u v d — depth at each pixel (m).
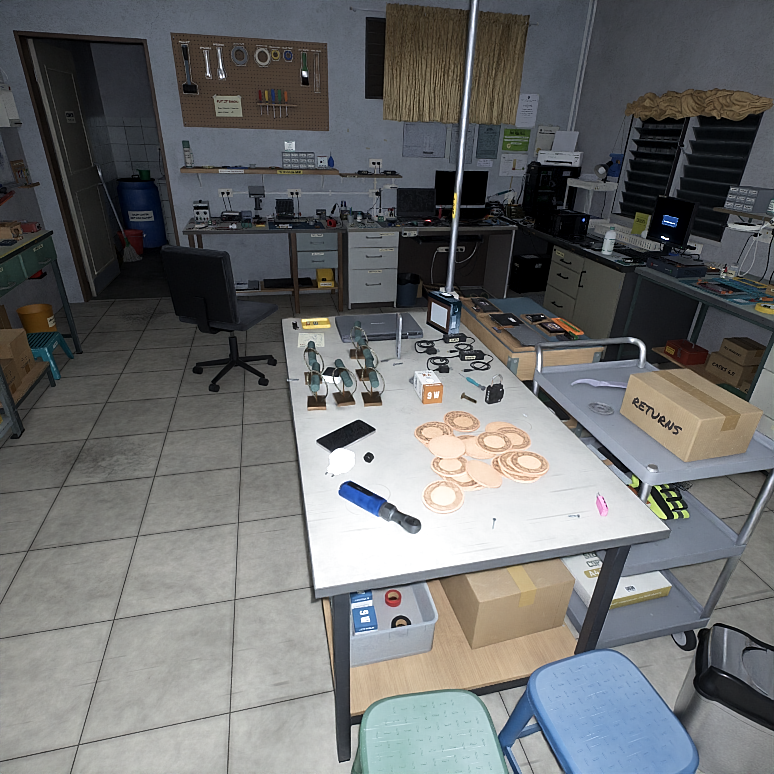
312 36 4.044
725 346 3.137
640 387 1.407
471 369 1.810
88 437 2.675
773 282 3.011
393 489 1.216
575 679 1.119
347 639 1.117
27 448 2.571
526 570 1.432
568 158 4.595
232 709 1.468
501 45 4.332
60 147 4.126
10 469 2.417
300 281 4.825
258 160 4.367
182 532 2.086
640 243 3.787
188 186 4.336
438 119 4.499
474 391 1.678
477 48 4.298
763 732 1.204
